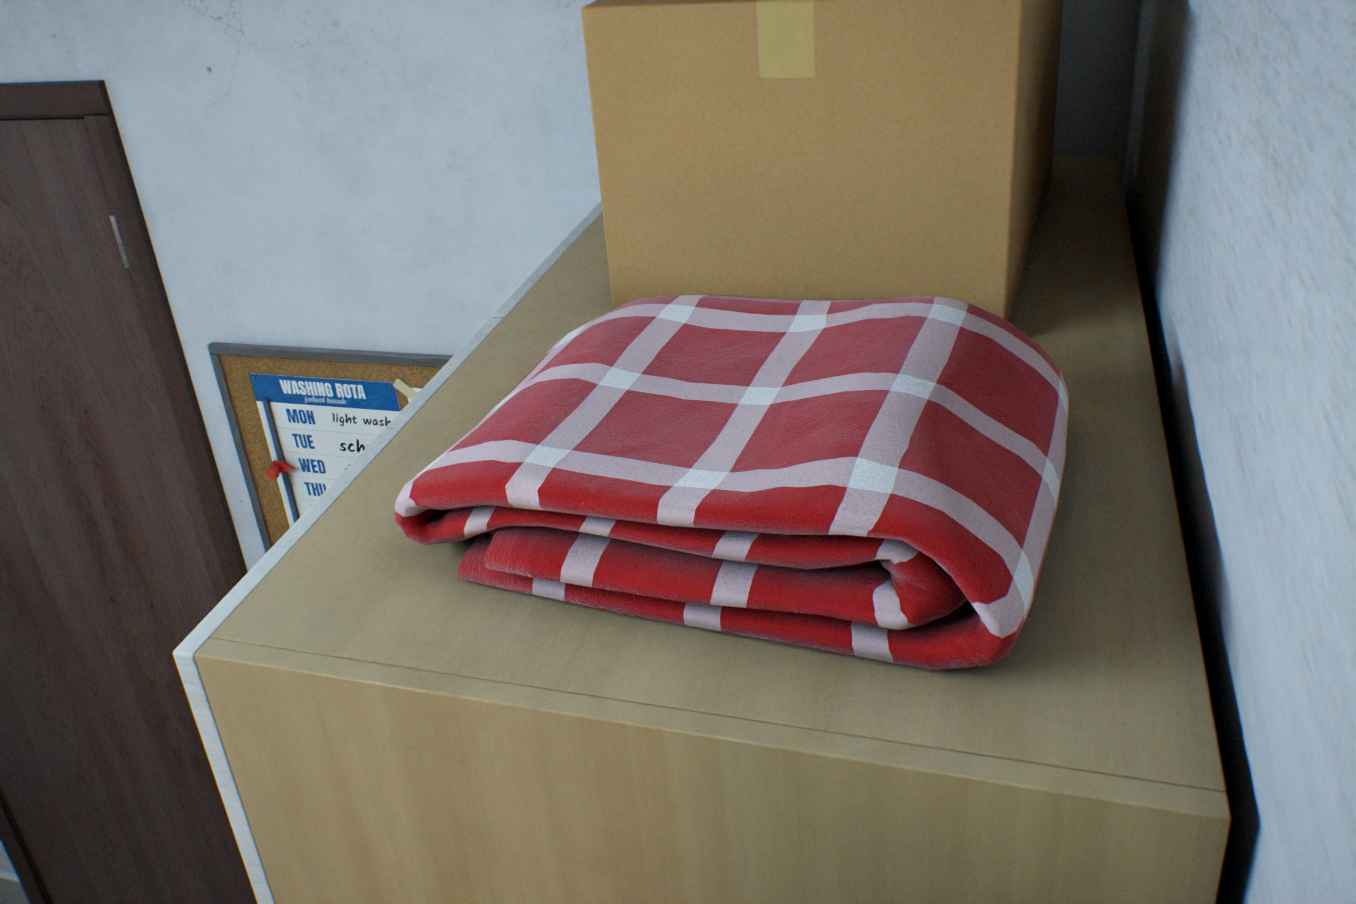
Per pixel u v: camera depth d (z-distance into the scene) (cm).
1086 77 134.3
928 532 58.1
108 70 176.1
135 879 281.0
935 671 61.1
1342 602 41.3
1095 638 62.1
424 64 159.5
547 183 161.9
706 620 65.3
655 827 62.9
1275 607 51.1
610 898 66.8
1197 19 84.8
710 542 64.3
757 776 58.8
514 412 75.8
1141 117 120.7
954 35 84.5
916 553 59.9
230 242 183.8
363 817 70.6
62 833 281.9
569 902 68.2
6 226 197.4
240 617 71.3
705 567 65.3
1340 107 45.2
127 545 225.5
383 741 66.8
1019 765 54.9
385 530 78.2
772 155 94.1
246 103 171.2
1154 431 79.6
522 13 151.8
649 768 61.0
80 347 205.0
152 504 217.8
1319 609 44.2
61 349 206.7
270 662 67.2
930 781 55.5
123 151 181.8
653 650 64.8
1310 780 44.1
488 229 168.2
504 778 65.0
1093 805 53.1
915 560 59.9
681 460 68.0
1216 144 73.4
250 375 193.7
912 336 74.6
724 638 65.1
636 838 63.8
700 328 83.8
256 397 195.6
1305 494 47.2
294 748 69.7
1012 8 82.2
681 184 98.4
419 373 182.7
